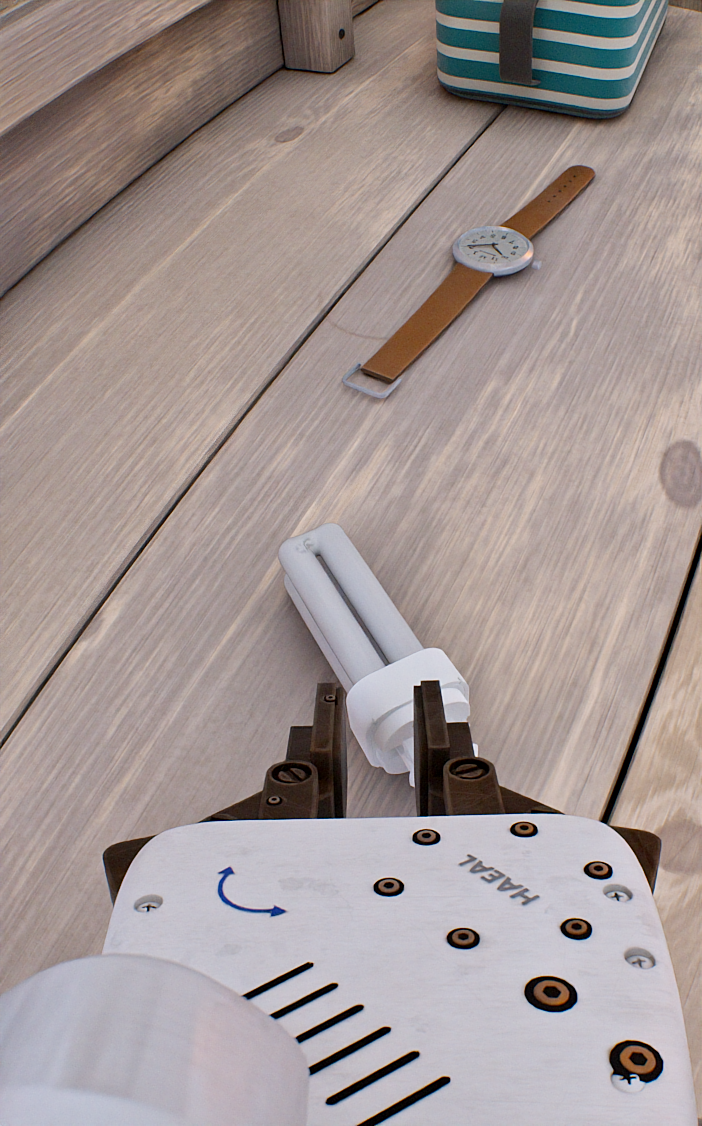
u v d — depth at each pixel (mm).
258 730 314
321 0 570
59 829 295
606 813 480
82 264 487
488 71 549
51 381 428
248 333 437
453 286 442
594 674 319
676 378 405
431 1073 119
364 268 472
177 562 358
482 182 513
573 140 543
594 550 351
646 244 470
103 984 65
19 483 389
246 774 305
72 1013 62
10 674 332
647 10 537
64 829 295
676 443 381
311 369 419
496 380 409
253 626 339
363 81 609
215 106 576
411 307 443
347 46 620
